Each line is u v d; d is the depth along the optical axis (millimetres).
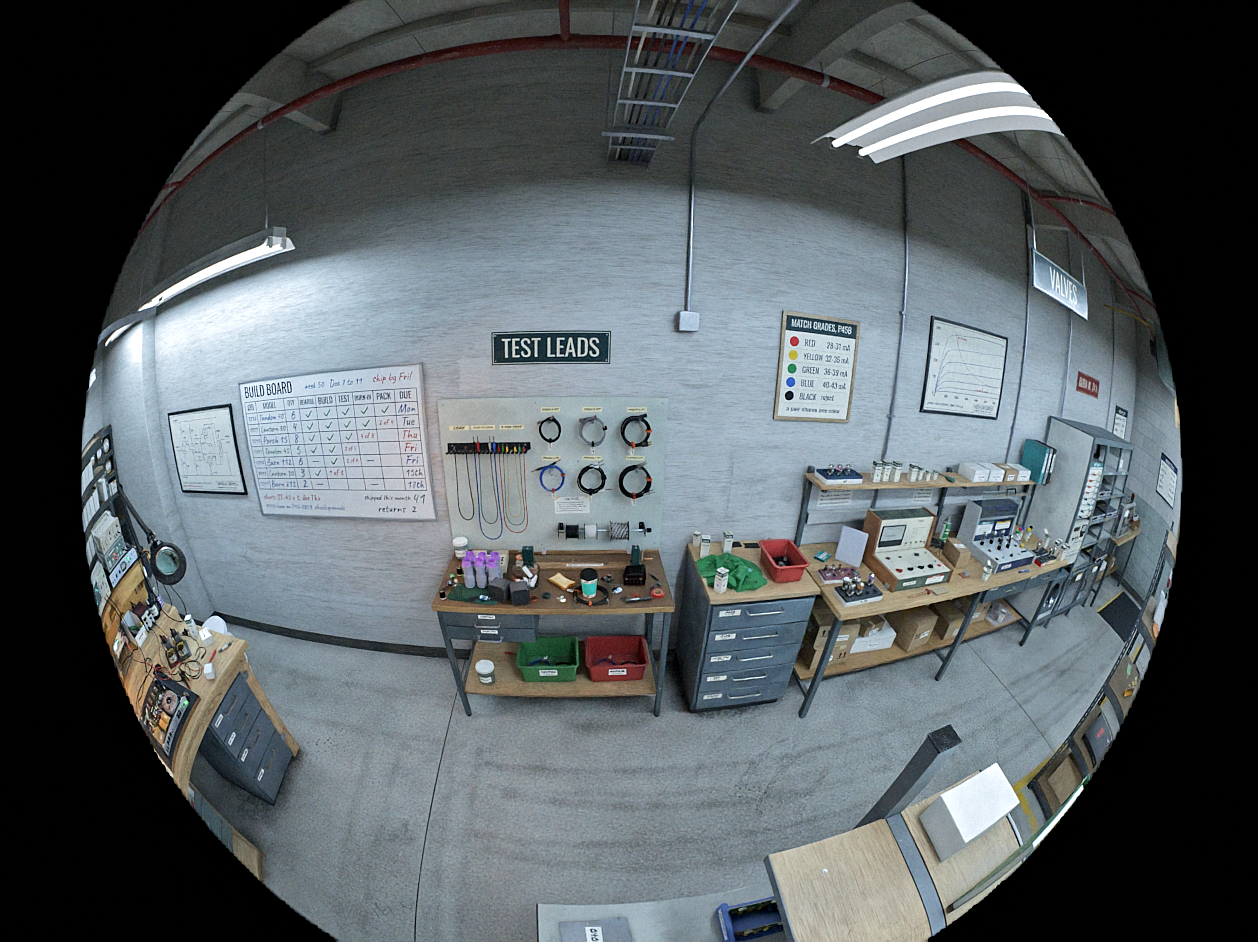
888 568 2279
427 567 2577
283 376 2039
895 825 620
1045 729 1755
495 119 1717
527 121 1744
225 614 2587
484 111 1689
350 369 2092
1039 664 2405
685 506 2586
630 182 1927
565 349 2207
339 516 2386
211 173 1365
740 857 1567
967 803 534
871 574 2191
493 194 1879
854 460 2593
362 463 2292
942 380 2443
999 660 2599
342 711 2198
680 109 1784
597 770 2111
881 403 2474
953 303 2270
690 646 2536
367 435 2239
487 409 2255
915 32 767
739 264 2126
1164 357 1062
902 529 2425
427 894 1209
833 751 2153
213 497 2238
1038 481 2501
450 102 1635
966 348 2375
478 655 2614
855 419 2495
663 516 2595
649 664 2645
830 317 2244
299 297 1910
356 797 1643
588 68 1646
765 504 2635
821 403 2427
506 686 2392
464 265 1998
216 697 1191
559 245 2017
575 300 2127
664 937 689
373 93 1510
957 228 2080
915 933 282
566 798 1919
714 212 2016
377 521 2437
